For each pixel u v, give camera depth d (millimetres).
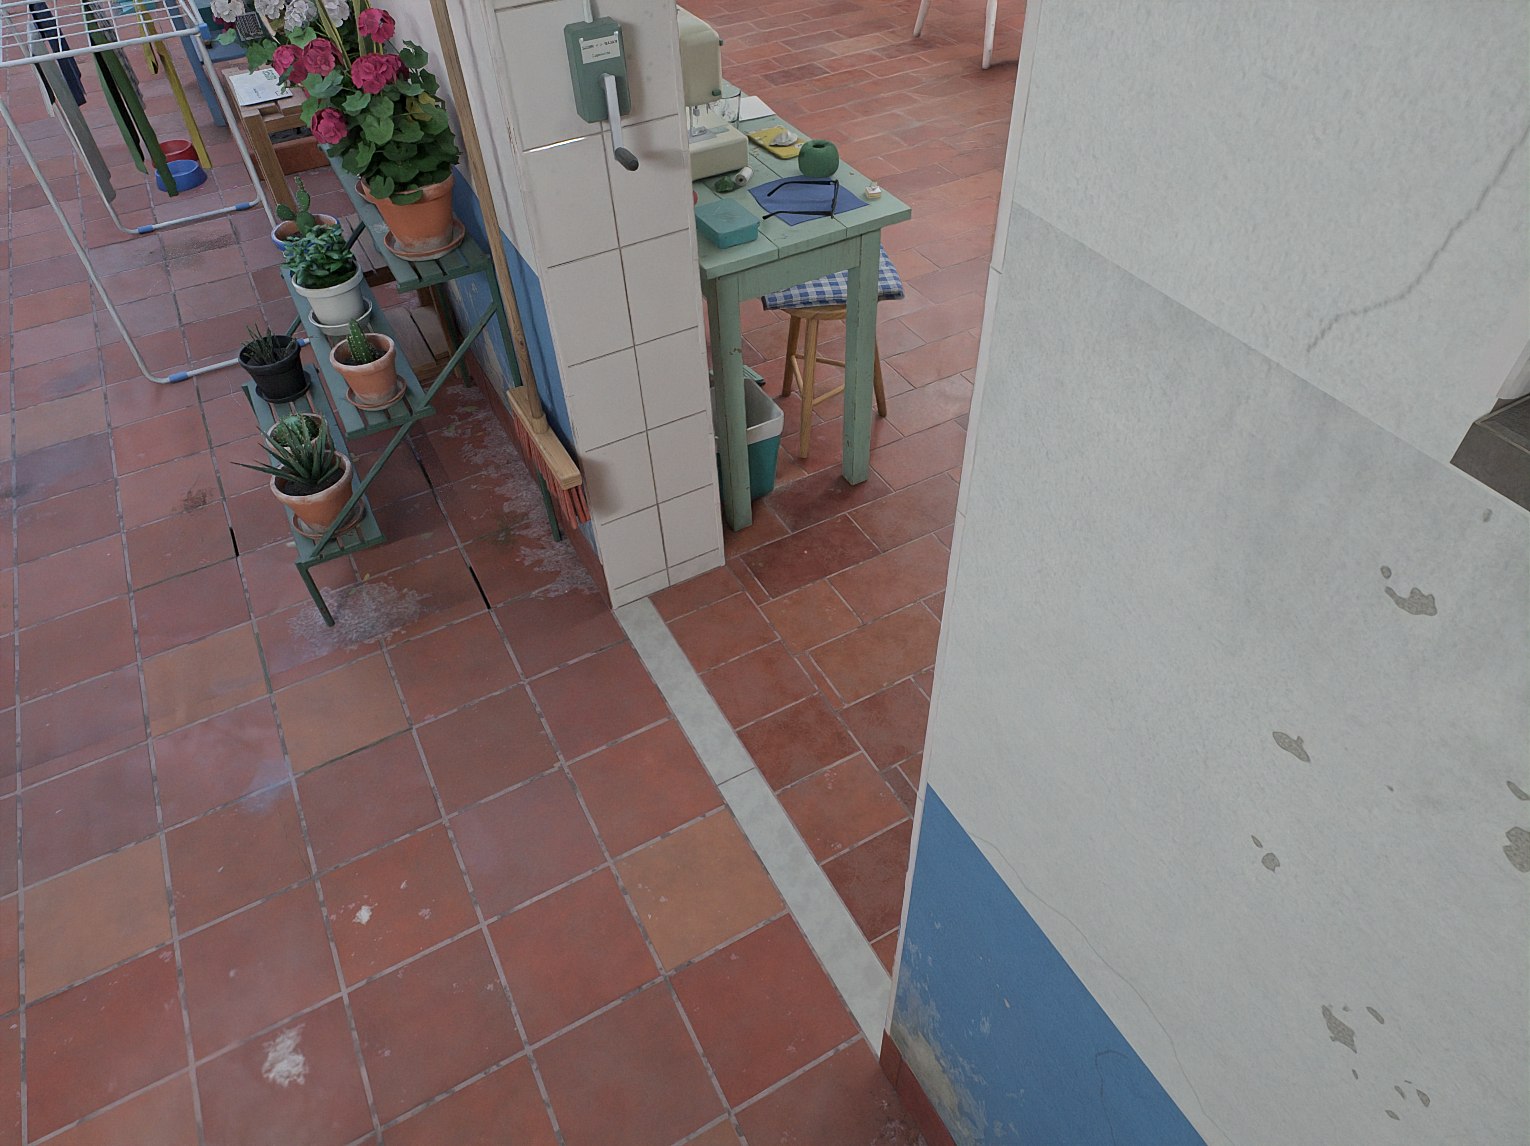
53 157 4296
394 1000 1733
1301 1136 670
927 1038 1355
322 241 2177
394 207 1874
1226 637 559
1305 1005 616
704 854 1909
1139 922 754
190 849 1950
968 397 2897
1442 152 366
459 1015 1712
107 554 2544
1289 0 396
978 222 3635
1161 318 516
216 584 2457
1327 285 427
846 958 1760
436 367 2986
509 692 2196
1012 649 774
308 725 2149
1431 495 419
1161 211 491
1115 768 707
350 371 2006
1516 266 358
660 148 1701
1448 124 361
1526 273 356
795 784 2012
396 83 1771
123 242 3729
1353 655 486
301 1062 1666
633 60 1588
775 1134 1569
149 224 3825
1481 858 463
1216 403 504
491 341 2491
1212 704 590
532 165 1615
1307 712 526
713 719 2128
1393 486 434
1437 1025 525
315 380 2671
